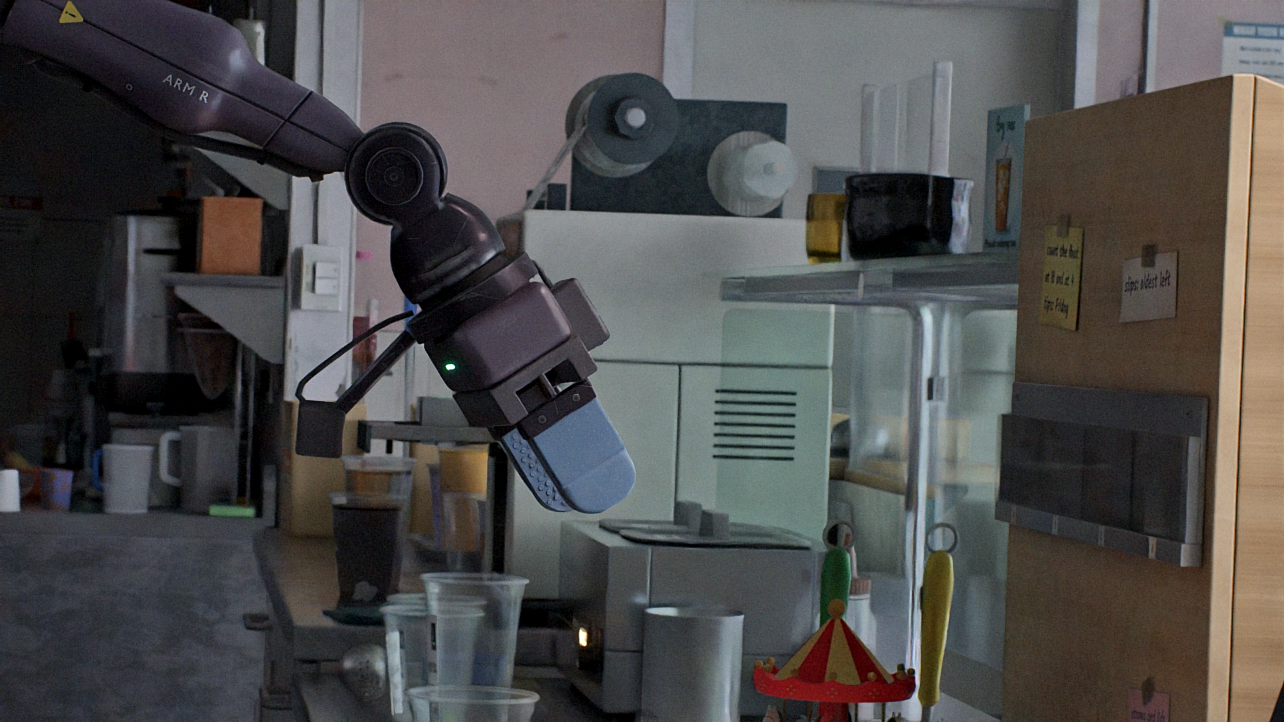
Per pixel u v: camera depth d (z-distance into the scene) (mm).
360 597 3985
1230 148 1721
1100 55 7711
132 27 1644
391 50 7547
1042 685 2040
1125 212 1898
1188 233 1782
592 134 3797
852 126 7781
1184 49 7730
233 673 6270
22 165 10538
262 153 1672
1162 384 1818
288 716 3893
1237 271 1723
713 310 3693
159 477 6479
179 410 6934
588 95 3936
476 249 1653
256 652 6274
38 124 10539
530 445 1650
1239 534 1727
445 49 7559
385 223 1654
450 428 3729
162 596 6253
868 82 7782
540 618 3693
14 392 10554
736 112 3959
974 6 7802
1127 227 1893
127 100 1679
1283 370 1727
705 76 7743
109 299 6976
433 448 4972
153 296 6912
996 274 2510
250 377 6587
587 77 7593
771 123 3963
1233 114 1721
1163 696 1796
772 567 3229
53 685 6237
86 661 6242
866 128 4029
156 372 6915
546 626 3690
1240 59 7742
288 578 4235
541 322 1637
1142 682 1837
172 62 1643
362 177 1647
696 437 3695
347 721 3179
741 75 7752
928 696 2229
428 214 1651
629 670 3217
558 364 1639
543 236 3672
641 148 3802
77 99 10549
